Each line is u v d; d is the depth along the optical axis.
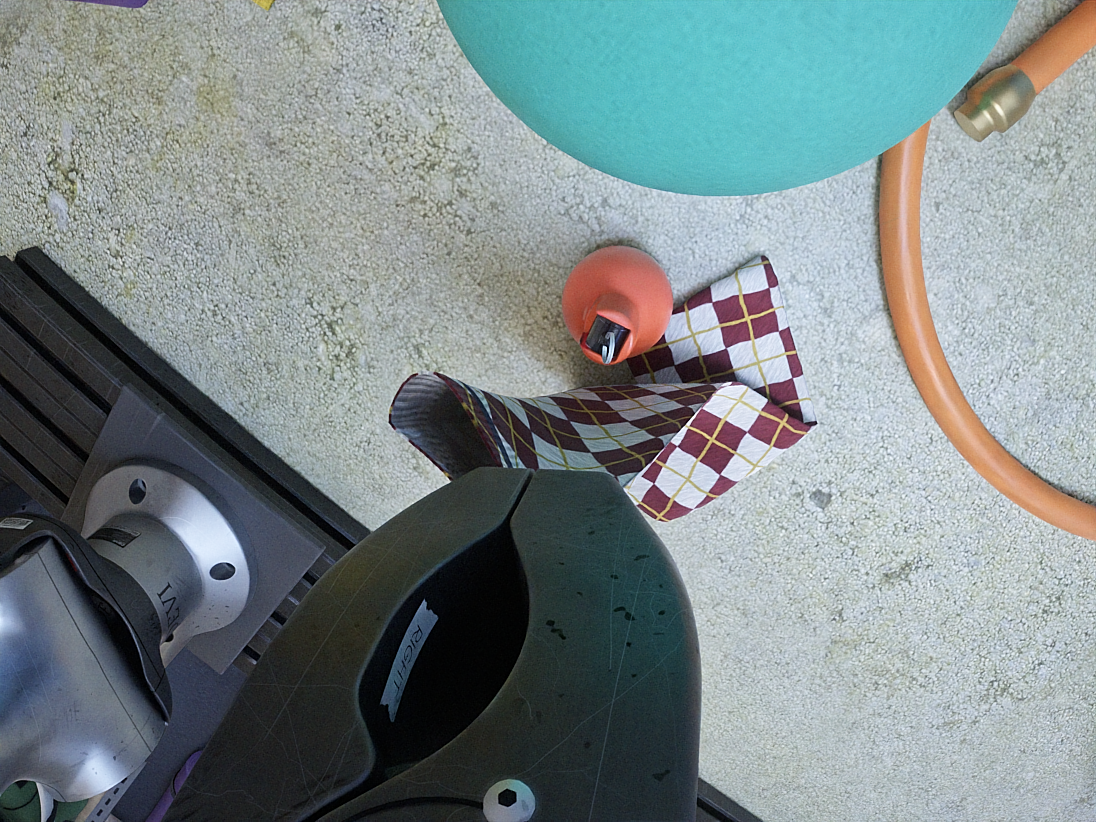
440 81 0.306
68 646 0.264
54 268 0.366
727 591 0.386
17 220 0.364
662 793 0.077
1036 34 0.259
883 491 0.350
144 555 0.322
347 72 0.310
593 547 0.119
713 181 0.191
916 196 0.280
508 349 0.351
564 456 0.227
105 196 0.351
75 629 0.269
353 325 0.359
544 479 0.145
